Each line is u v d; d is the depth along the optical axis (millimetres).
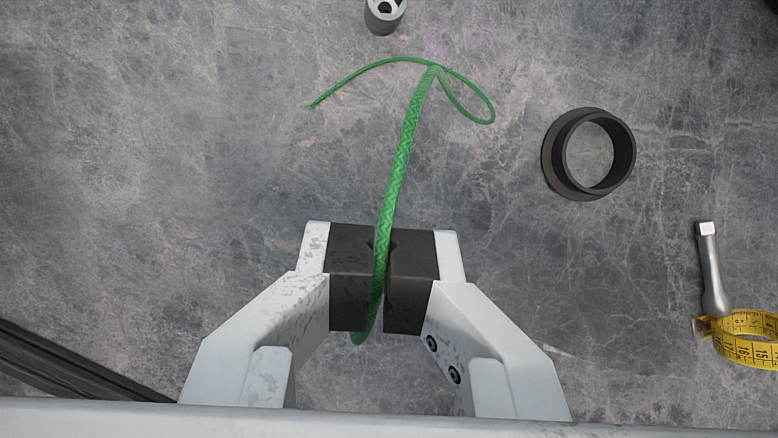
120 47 274
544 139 311
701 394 356
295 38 287
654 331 345
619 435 51
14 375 267
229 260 297
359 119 298
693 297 346
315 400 315
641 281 338
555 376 64
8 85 268
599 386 343
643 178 330
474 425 50
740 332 347
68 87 273
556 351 335
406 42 297
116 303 290
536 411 60
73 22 269
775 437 53
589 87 317
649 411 352
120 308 291
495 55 305
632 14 315
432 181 309
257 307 70
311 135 295
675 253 340
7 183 274
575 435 50
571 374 339
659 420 354
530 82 311
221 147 288
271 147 292
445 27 299
